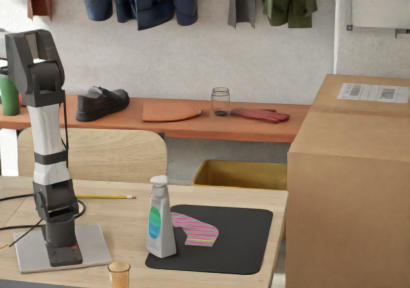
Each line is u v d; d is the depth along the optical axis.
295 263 2.971
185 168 4.476
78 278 2.233
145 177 2.935
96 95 4.179
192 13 4.102
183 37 4.284
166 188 2.290
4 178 2.762
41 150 2.286
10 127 4.090
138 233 2.443
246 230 2.449
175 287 2.195
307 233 2.932
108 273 2.254
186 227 2.451
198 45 4.286
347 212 2.883
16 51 2.234
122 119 4.098
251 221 2.496
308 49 4.224
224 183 4.381
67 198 2.321
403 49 3.579
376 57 3.602
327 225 2.910
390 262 2.903
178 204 2.591
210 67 4.309
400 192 2.829
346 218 2.890
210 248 2.360
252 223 2.485
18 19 4.362
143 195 2.653
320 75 4.253
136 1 4.042
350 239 2.908
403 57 3.588
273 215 2.536
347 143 2.928
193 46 4.290
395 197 2.837
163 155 2.917
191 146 4.438
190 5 4.076
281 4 4.061
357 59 3.614
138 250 2.359
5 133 4.545
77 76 4.408
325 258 2.945
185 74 4.335
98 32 4.330
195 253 2.337
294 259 2.968
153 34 4.298
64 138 2.933
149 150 2.917
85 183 2.728
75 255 2.292
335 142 2.936
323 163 2.854
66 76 4.415
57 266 2.264
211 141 4.417
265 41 4.239
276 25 4.151
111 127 4.028
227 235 2.424
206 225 2.470
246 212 2.545
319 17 4.174
